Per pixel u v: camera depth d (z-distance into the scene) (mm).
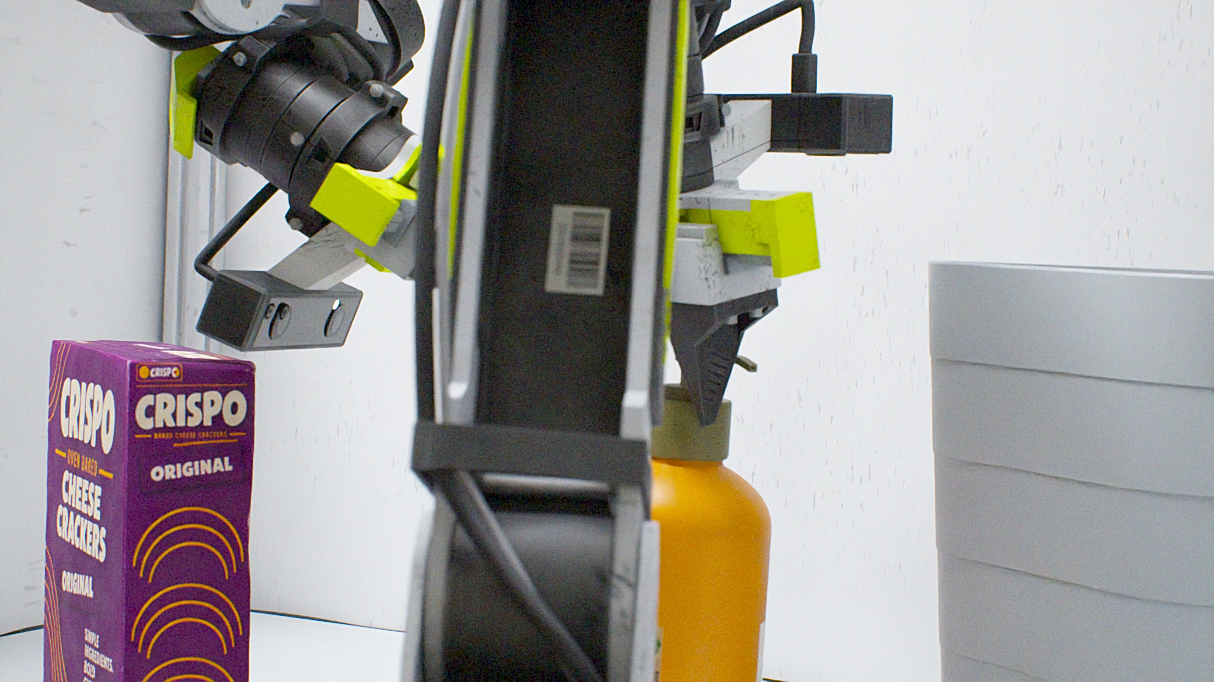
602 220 759
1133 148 1418
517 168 766
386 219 1012
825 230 1512
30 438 1596
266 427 1705
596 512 731
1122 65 1420
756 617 1061
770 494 1533
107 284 1649
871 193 1496
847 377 1506
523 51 778
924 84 1477
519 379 745
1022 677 1046
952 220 1469
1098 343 991
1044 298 1020
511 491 730
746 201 989
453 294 722
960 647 1083
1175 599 970
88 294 1634
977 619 1071
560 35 779
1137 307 971
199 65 1104
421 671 682
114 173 1649
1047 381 1021
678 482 1051
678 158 737
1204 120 1402
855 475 1503
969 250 1465
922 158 1478
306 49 1129
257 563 1713
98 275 1641
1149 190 1416
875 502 1496
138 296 1680
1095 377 994
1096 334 992
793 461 1525
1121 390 981
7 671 1453
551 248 757
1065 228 1437
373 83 1100
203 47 1111
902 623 1487
